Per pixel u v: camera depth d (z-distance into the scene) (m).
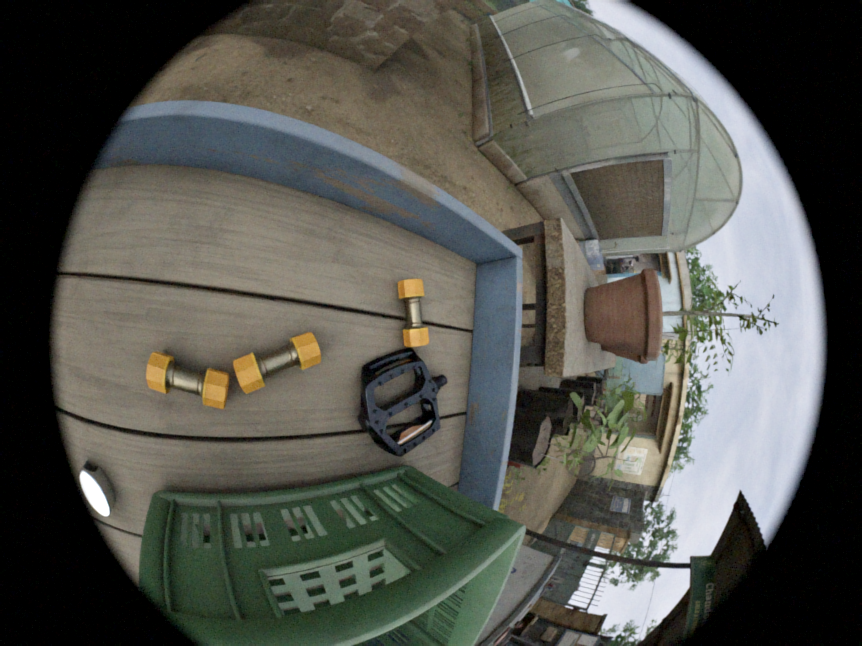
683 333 0.822
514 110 1.334
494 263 0.345
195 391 0.112
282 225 0.172
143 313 0.085
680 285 3.962
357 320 0.235
